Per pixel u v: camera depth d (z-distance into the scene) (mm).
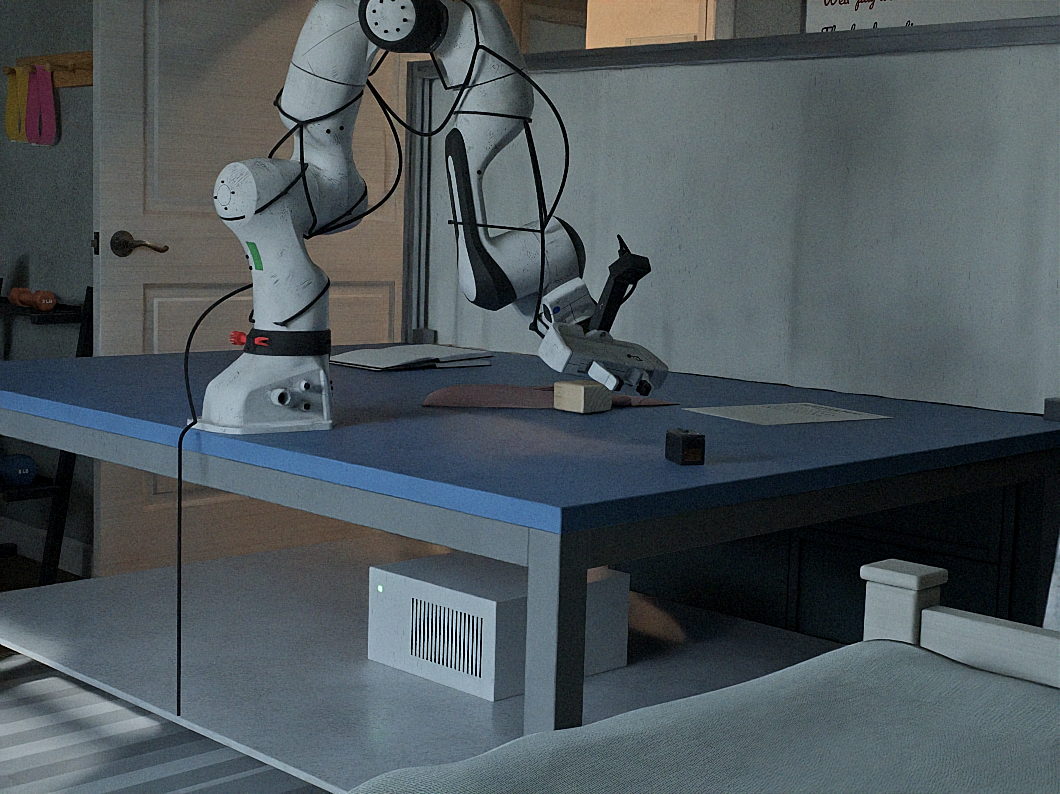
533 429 2371
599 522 1792
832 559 3164
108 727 3077
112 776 2815
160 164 3982
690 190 3274
